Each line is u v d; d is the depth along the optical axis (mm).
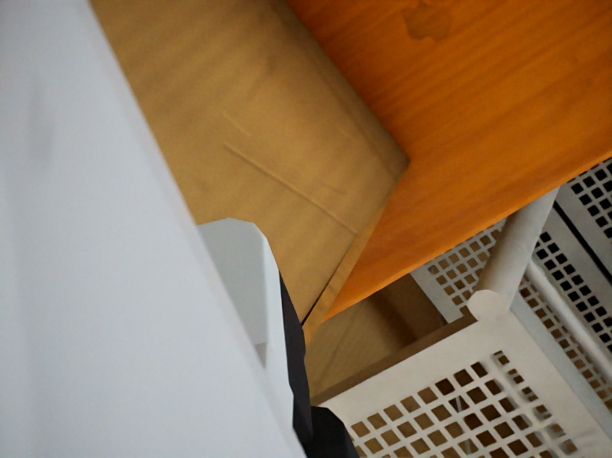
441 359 656
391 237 442
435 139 419
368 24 408
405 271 447
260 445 60
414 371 665
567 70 393
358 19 409
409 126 420
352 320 1200
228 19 385
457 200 427
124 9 350
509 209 422
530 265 640
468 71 404
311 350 1146
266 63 389
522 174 414
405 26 405
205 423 52
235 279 124
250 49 387
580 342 650
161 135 339
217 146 354
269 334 118
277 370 115
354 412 690
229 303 64
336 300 461
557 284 1122
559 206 1101
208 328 55
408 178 429
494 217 425
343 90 415
